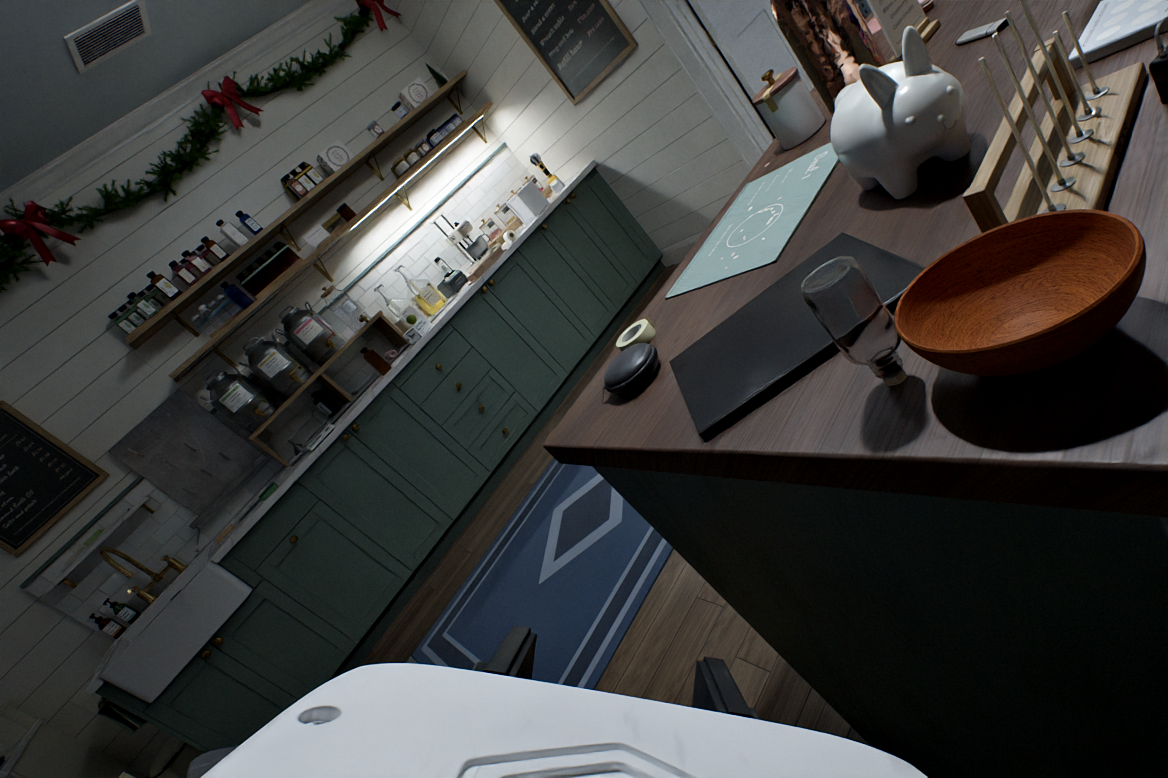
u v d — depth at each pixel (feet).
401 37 12.422
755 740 0.277
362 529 9.367
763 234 2.518
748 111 9.514
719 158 10.312
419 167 11.718
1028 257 1.193
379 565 9.487
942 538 1.412
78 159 9.366
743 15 9.433
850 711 3.108
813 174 2.624
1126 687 1.429
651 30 9.253
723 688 0.449
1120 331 1.046
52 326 9.126
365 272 11.552
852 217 2.082
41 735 8.455
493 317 10.864
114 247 9.604
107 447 9.367
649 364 2.227
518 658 0.468
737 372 1.790
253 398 9.691
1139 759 1.661
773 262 2.256
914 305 1.264
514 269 11.166
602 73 10.323
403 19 12.341
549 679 6.004
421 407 10.010
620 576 6.417
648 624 5.612
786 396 1.588
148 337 9.638
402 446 9.820
